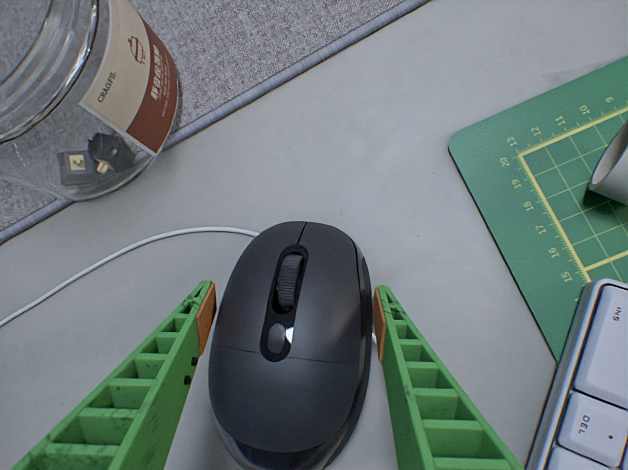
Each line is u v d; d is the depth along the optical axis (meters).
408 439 0.111
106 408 0.110
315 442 0.154
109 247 0.215
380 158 0.198
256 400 0.154
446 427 0.106
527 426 0.169
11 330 0.217
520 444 0.168
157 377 0.121
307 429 0.152
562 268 0.174
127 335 0.206
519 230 0.179
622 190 0.156
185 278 0.205
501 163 0.185
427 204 0.191
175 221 0.211
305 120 0.208
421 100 0.199
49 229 0.223
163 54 0.204
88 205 0.221
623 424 0.146
